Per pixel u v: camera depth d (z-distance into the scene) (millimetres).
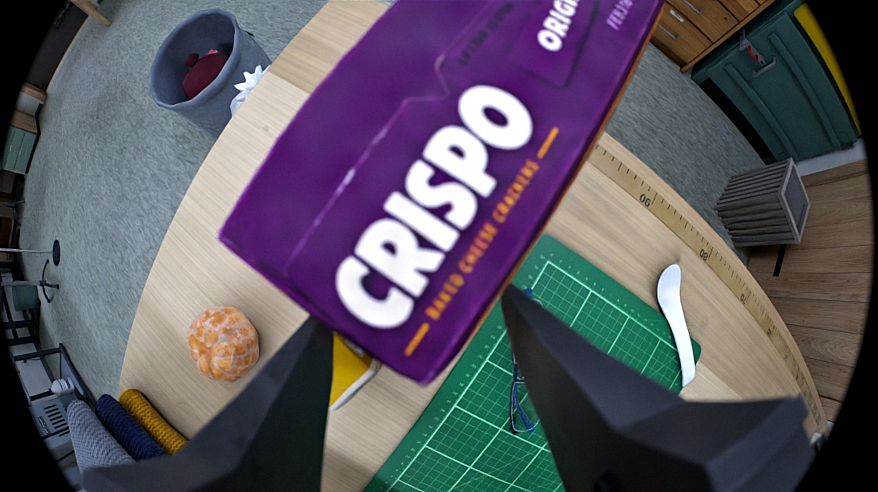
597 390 52
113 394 1130
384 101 70
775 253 989
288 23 1233
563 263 277
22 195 1193
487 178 69
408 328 68
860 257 388
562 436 64
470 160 69
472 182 69
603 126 78
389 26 71
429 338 68
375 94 70
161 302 277
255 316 277
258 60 918
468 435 269
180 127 1207
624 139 1207
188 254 280
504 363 273
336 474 269
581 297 276
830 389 357
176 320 276
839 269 517
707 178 1202
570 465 61
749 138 1190
